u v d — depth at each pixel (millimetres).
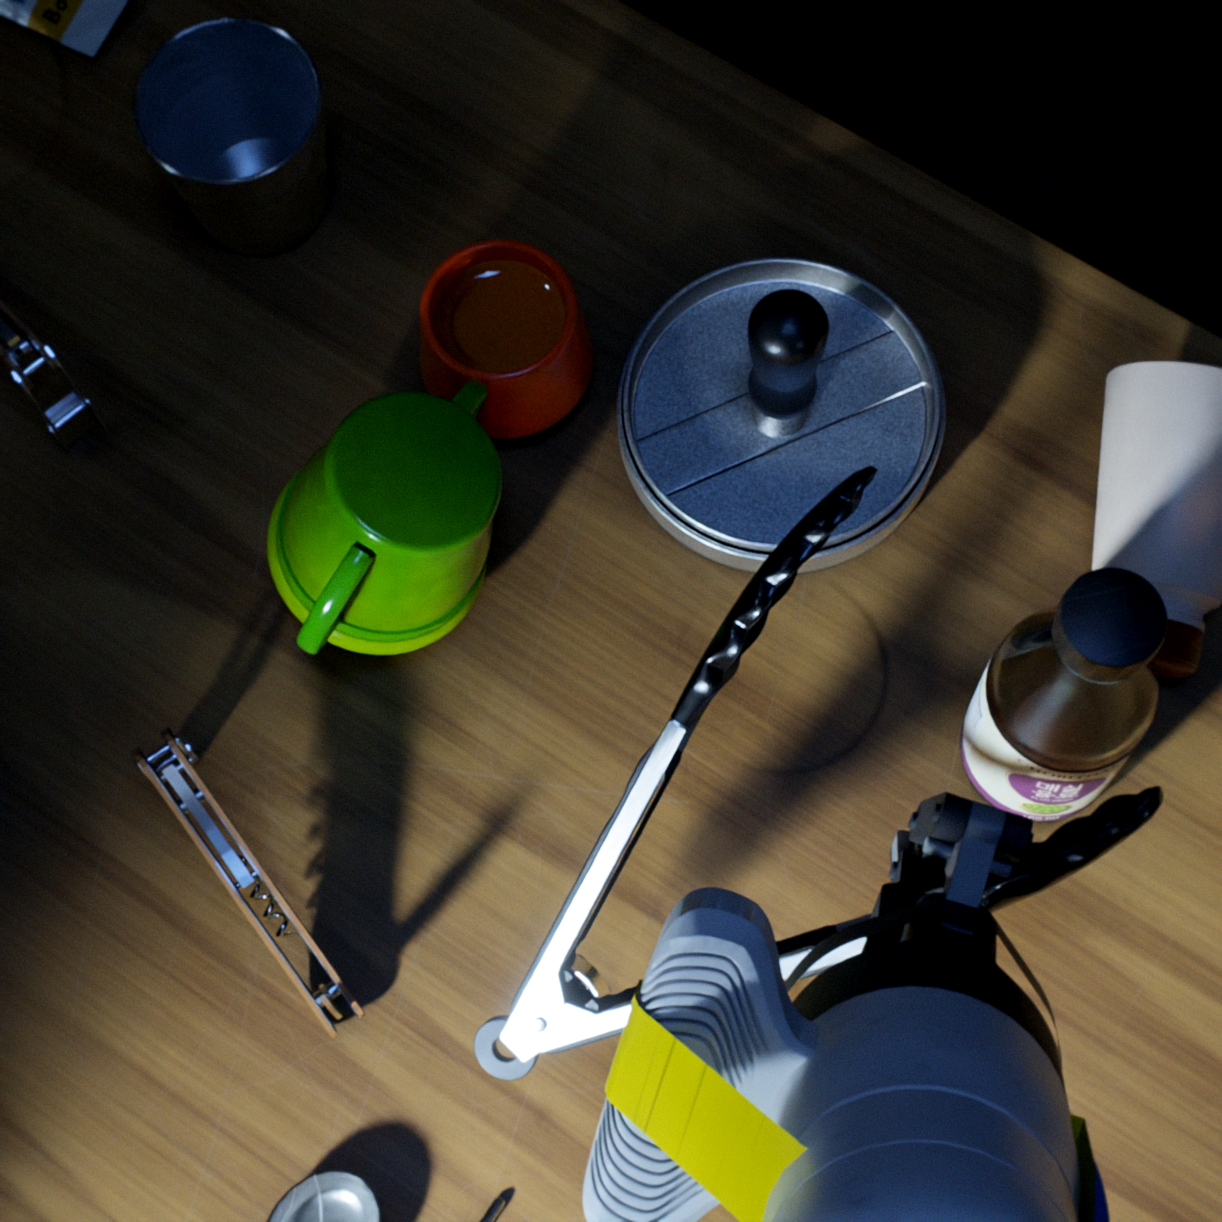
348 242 902
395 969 810
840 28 1234
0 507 872
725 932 520
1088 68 1220
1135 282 1179
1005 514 855
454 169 911
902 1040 509
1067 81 1218
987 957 568
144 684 847
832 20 1236
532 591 853
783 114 913
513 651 846
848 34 1233
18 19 932
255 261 901
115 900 821
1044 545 851
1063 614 670
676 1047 518
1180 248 1185
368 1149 790
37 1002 811
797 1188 470
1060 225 1191
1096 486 857
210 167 910
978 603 844
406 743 836
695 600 849
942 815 588
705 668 680
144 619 855
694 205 901
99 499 871
